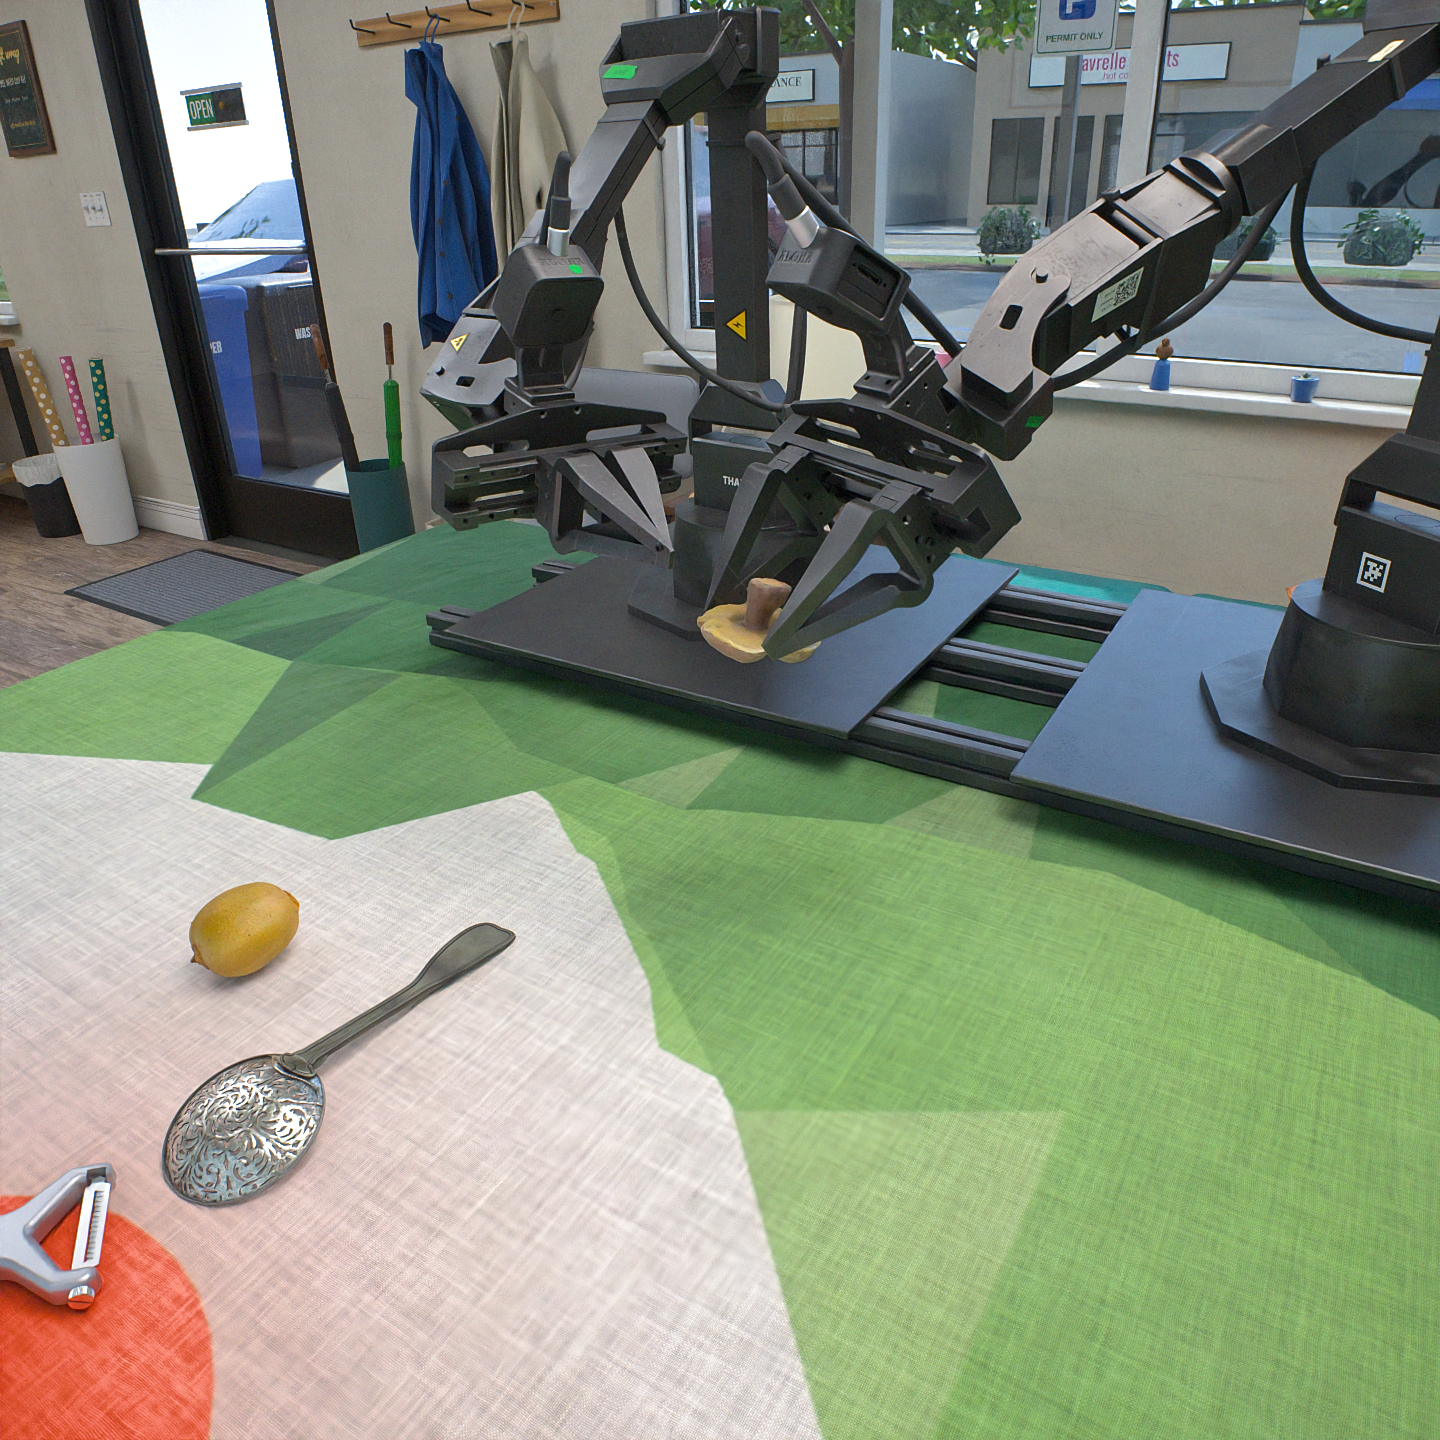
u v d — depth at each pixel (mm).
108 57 3372
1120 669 791
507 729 807
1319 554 2048
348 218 3057
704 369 792
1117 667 794
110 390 4088
